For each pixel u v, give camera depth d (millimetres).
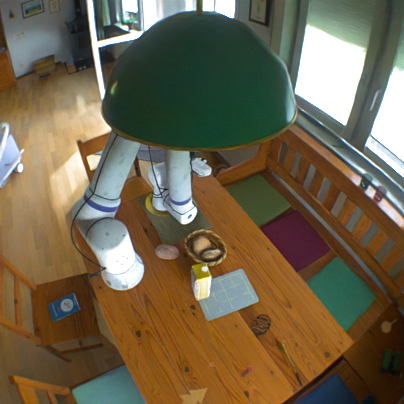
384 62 1091
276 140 1896
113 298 1145
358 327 1274
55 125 3511
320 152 1561
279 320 1076
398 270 1341
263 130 441
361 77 1267
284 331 1040
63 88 4393
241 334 1041
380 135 1320
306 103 1737
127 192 1959
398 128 1190
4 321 971
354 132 1496
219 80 397
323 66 1490
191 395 862
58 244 2197
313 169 1794
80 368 1508
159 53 409
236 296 1158
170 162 1075
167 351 992
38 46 4902
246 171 2057
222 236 1381
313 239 1670
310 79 1633
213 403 843
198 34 399
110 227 1058
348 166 1506
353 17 1129
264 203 1878
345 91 1424
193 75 395
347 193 1472
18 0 3911
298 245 1649
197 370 938
